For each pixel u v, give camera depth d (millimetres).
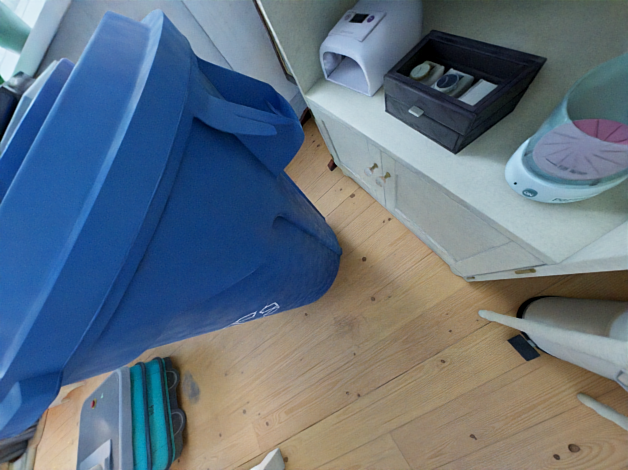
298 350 754
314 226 453
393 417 557
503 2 308
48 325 110
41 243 111
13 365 109
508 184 244
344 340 680
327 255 588
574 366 423
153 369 966
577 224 205
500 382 473
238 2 645
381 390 588
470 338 521
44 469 1543
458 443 480
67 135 115
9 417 117
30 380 120
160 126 133
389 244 692
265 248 276
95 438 815
